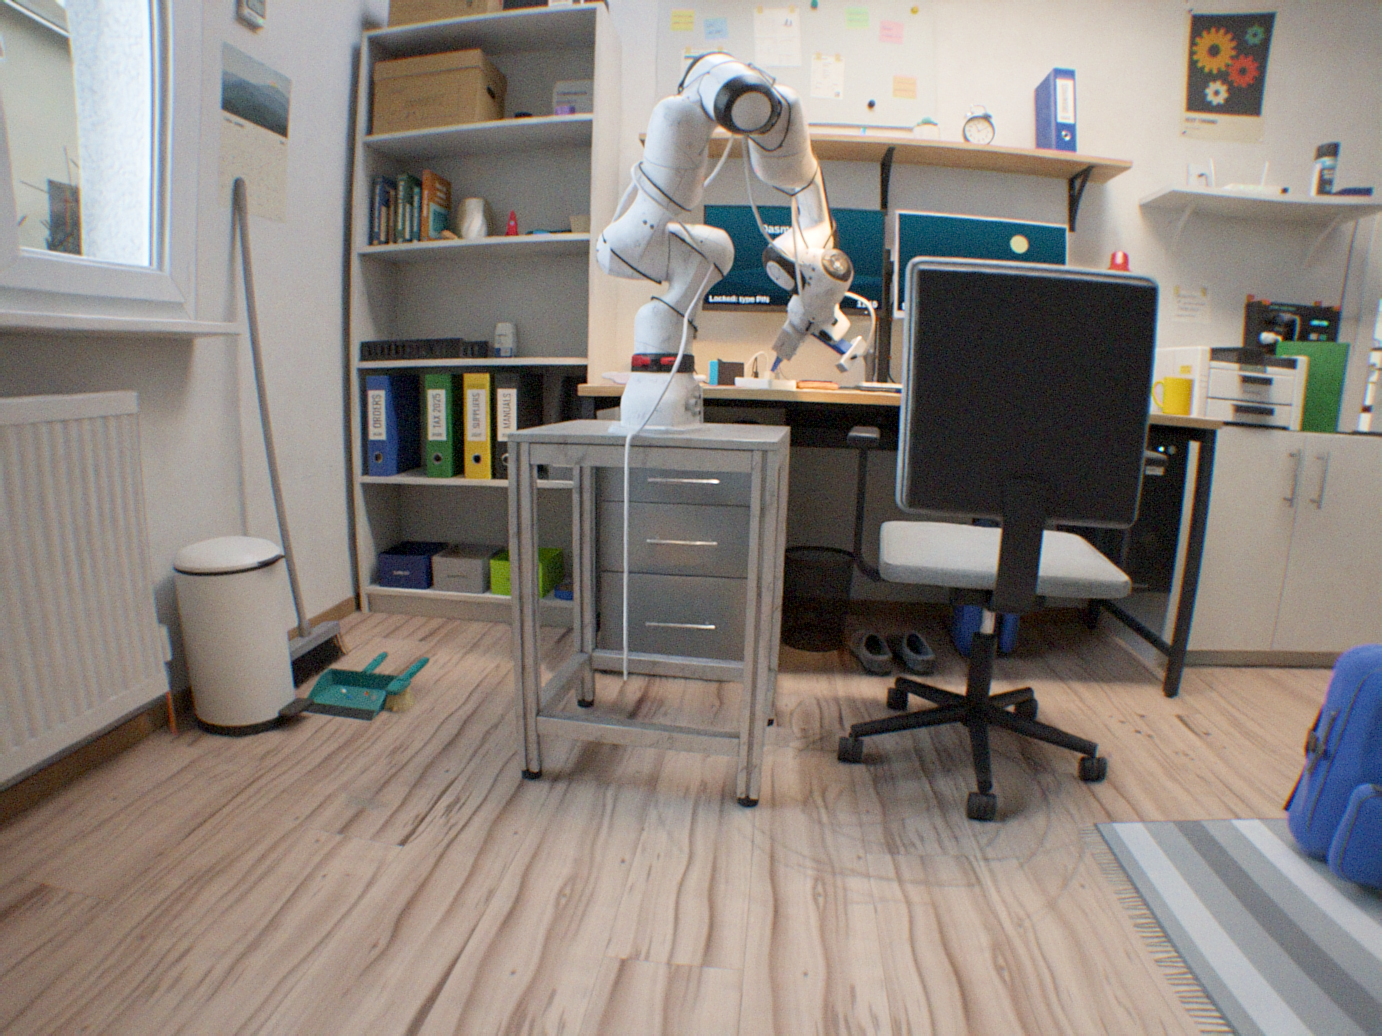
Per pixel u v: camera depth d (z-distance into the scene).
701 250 1.354
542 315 2.495
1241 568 1.924
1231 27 2.008
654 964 0.972
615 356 2.506
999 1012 0.848
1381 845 0.955
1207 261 2.168
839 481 2.494
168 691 1.504
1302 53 1.995
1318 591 1.899
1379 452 1.799
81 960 0.855
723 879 1.170
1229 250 2.148
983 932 1.009
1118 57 2.079
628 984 0.931
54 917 0.926
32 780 1.190
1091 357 1.124
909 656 2.053
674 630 1.973
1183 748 1.529
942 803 1.383
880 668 2.020
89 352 1.312
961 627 2.133
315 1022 0.812
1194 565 1.729
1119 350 1.107
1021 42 2.118
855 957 0.978
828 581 2.350
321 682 1.817
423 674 1.982
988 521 2.155
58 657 1.156
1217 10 2.004
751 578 1.301
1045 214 2.227
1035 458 1.193
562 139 2.273
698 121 1.190
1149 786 1.382
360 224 2.244
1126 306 1.085
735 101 1.121
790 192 2.332
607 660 1.779
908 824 1.317
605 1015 0.873
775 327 2.426
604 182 2.194
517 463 1.354
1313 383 1.893
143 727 1.492
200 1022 0.784
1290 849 1.117
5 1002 0.787
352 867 1.145
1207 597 1.956
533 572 1.396
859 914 1.073
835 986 0.922
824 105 2.247
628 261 1.370
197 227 1.585
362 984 0.889
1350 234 2.075
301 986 0.869
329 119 2.068
